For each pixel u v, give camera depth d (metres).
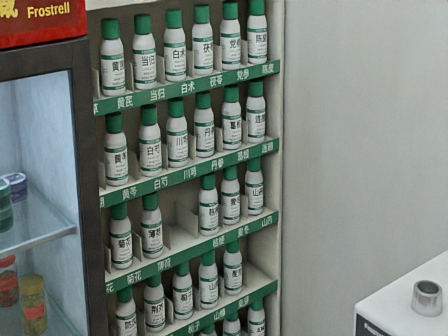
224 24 2.162
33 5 1.413
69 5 1.465
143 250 2.146
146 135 2.030
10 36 1.395
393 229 2.005
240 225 2.353
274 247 2.485
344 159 2.130
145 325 2.249
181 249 2.200
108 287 2.003
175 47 2.035
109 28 1.881
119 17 2.058
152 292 2.192
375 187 2.038
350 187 2.129
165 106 2.241
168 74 2.064
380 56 1.934
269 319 2.592
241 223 2.367
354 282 2.188
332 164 2.181
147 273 2.090
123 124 2.148
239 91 2.443
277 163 2.384
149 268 2.091
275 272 2.507
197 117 2.181
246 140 2.321
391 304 1.480
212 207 2.254
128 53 2.106
